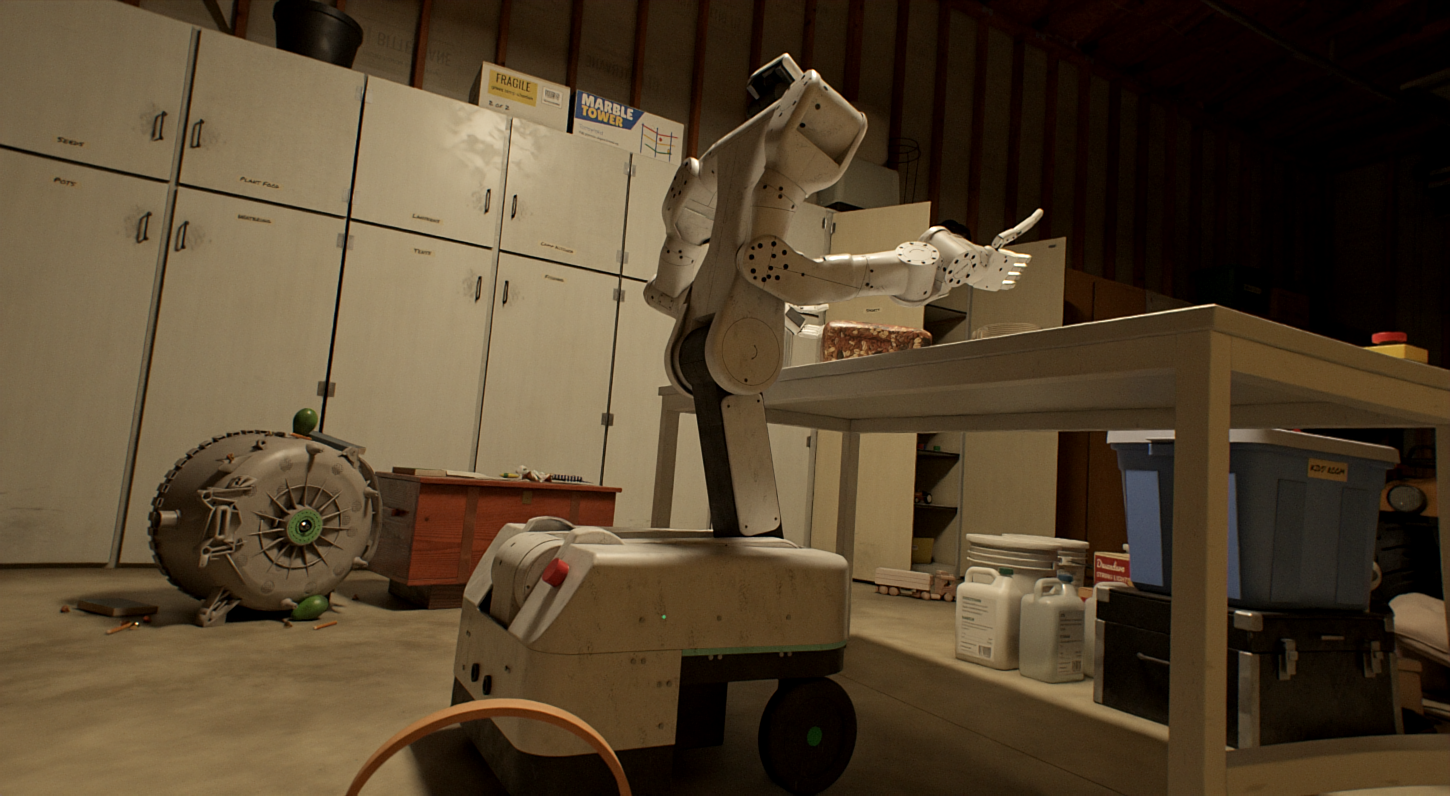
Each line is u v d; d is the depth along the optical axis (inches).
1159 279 291.40
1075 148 272.89
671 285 73.41
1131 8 260.29
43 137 117.47
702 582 48.18
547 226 151.82
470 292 144.39
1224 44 281.56
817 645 52.02
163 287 122.92
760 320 58.14
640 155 161.87
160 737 54.06
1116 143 278.10
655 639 46.44
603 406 155.21
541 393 149.52
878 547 168.74
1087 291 221.74
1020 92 256.07
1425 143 308.65
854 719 53.89
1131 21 269.04
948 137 244.99
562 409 151.28
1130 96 288.77
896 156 230.06
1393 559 150.86
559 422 150.88
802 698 51.92
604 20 192.64
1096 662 84.23
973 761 61.93
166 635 81.35
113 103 121.31
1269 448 73.83
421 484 103.03
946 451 207.26
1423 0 257.99
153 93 123.65
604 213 157.47
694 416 164.64
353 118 136.84
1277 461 74.97
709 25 206.51
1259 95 292.70
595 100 159.67
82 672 67.55
